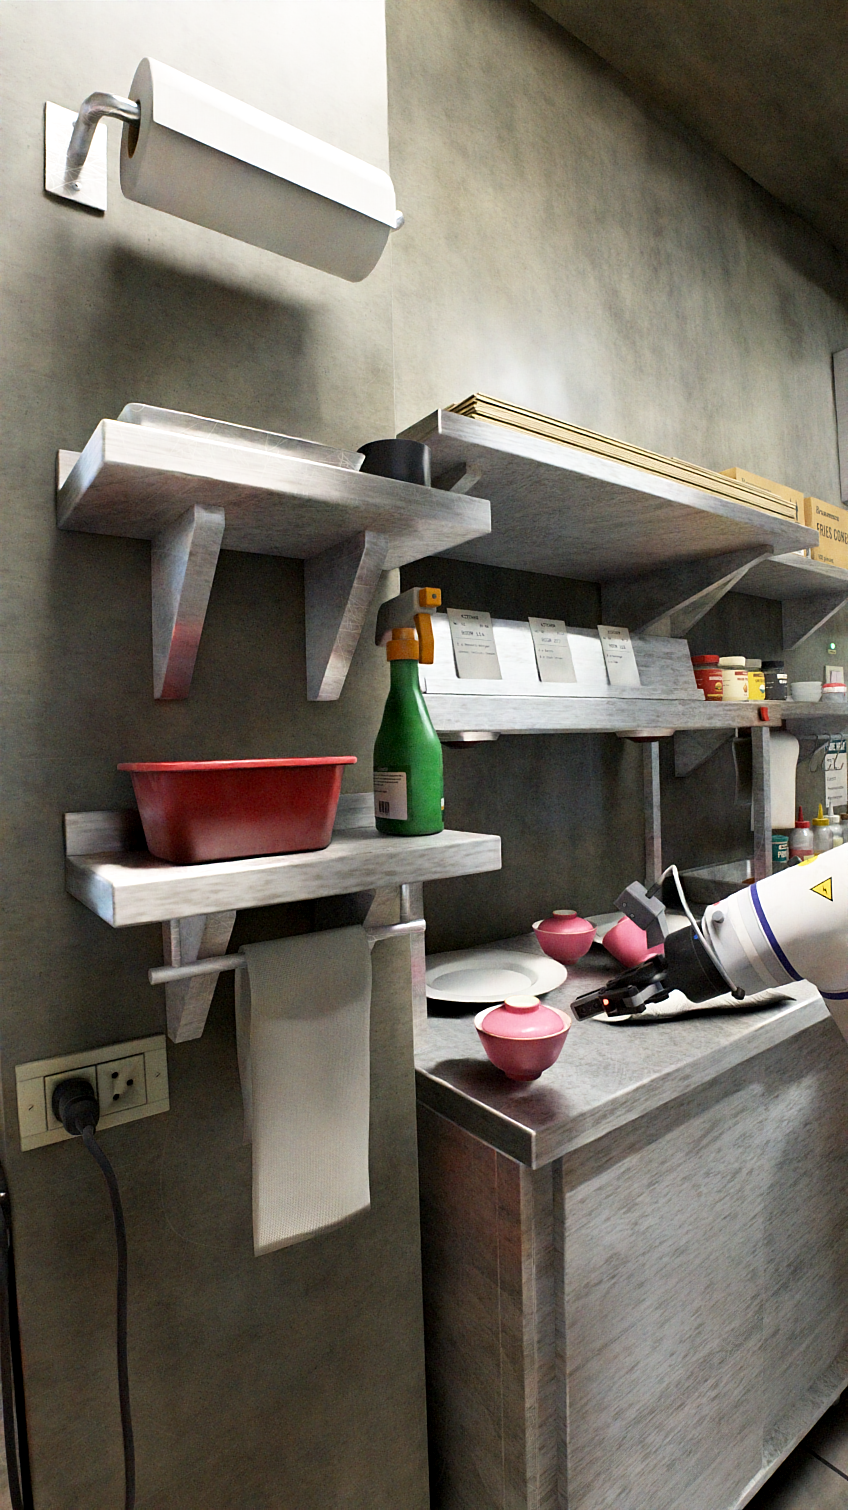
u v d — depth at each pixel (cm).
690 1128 91.0
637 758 171.9
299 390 73.9
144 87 54.5
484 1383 78.4
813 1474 116.1
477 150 146.0
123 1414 52.2
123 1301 52.3
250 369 70.7
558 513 113.1
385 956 79.0
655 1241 86.7
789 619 210.4
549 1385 78.2
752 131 193.2
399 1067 79.8
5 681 58.0
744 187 207.7
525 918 150.2
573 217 162.9
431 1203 85.6
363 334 78.5
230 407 69.5
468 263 144.1
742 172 207.3
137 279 64.3
